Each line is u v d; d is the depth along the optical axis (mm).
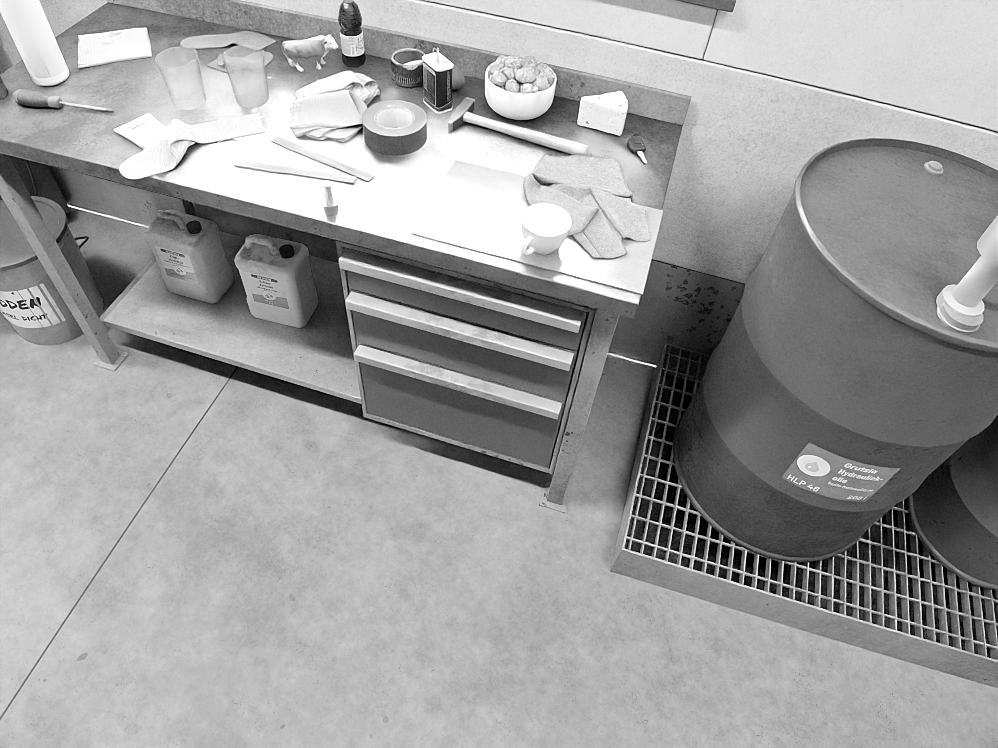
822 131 1554
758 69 1494
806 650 1782
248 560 1834
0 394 2094
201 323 2095
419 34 1672
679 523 1972
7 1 1398
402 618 1769
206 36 1734
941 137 1479
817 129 1554
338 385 1988
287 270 1918
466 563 1871
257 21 1744
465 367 1633
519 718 1641
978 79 1367
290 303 2019
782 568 1759
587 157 1500
